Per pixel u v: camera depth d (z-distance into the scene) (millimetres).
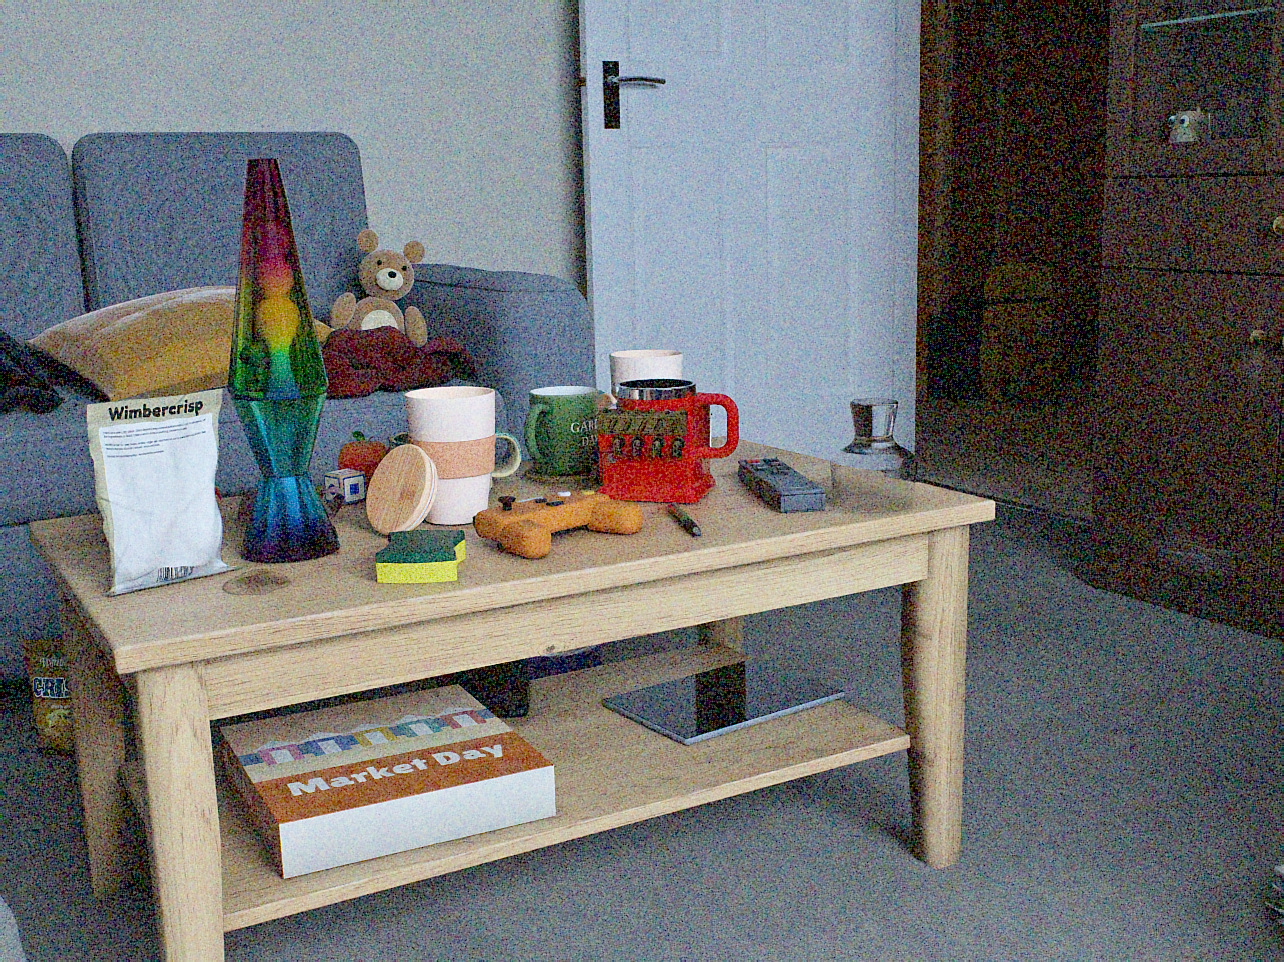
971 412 4774
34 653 1943
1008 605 2564
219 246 2699
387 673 1212
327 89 3044
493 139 3253
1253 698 2070
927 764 1555
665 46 3222
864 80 3488
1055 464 3851
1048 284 4982
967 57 5005
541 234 3353
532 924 1478
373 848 1303
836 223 3522
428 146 3178
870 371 3645
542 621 1280
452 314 2578
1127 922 1449
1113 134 2488
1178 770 1823
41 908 1531
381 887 1276
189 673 1118
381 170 3133
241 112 2962
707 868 1592
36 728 2066
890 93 3532
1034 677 2185
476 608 1213
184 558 1251
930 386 5102
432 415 1404
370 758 1400
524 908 1511
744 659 1841
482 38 3200
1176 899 1493
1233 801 1727
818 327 3549
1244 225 2280
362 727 1483
